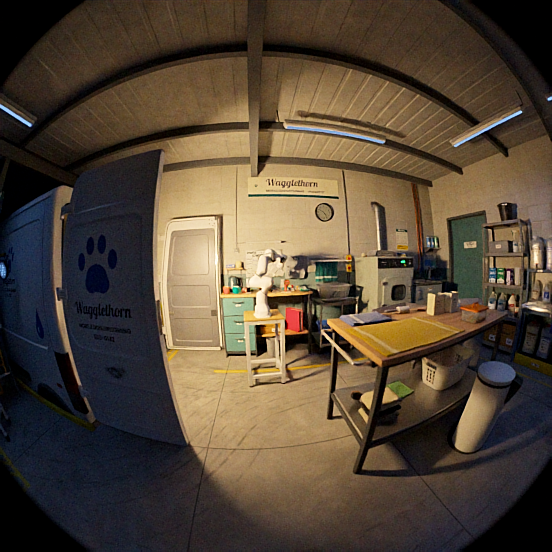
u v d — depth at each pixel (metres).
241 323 2.661
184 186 2.984
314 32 0.772
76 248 0.935
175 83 1.204
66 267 0.928
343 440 1.112
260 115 1.918
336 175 3.205
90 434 0.792
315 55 0.957
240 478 0.816
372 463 0.833
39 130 0.709
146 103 1.348
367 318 1.277
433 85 0.978
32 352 0.830
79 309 0.951
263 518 0.522
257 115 1.577
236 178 3.038
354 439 1.101
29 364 0.818
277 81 1.381
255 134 1.907
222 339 2.960
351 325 1.200
